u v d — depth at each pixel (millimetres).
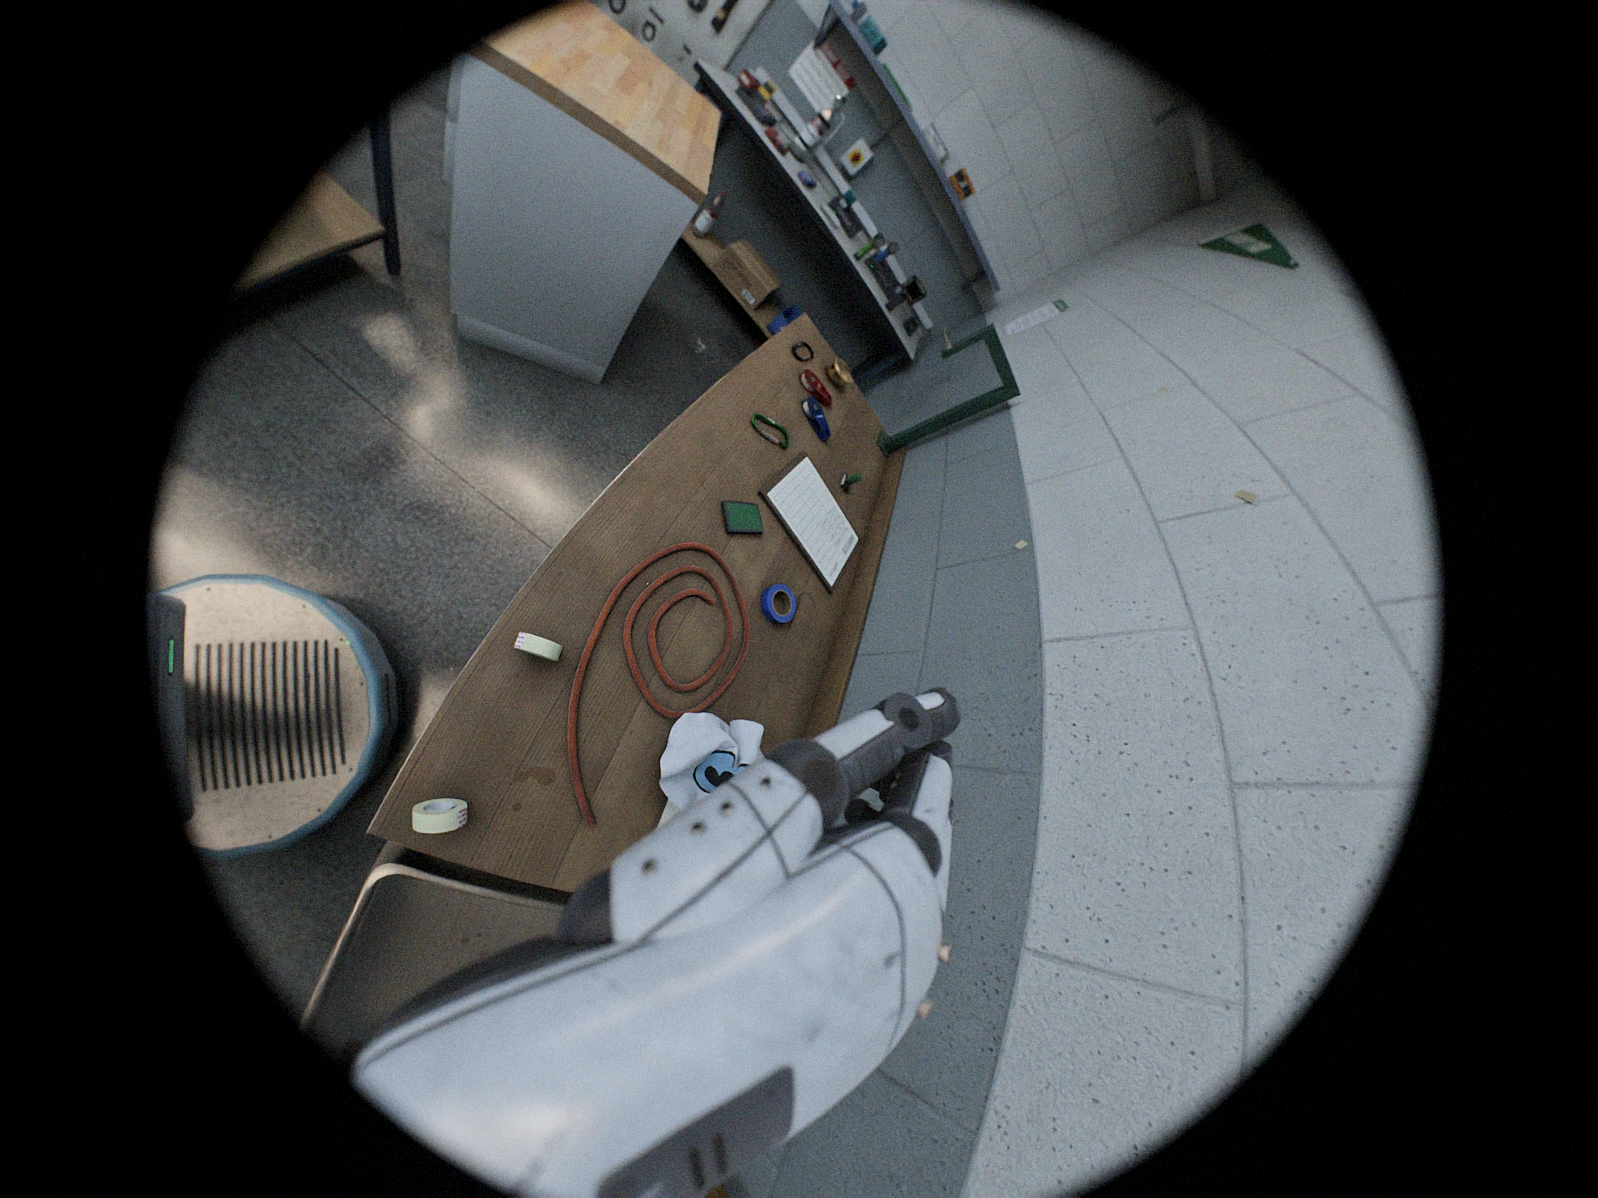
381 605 725
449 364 871
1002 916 326
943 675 597
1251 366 418
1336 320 301
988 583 642
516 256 694
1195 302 595
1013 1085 205
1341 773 170
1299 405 328
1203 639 333
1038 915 303
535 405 1100
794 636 731
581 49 383
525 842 335
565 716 401
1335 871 141
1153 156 759
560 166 508
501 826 321
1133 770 324
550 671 397
